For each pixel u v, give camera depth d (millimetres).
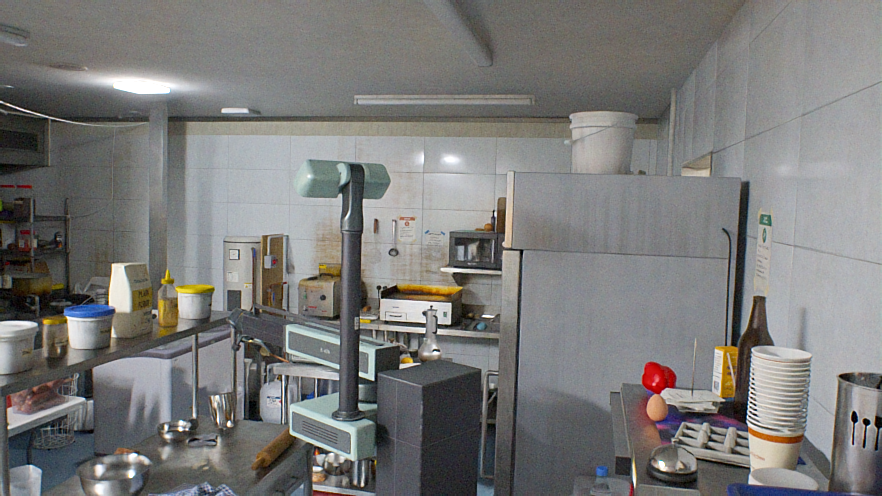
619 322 2087
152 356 4245
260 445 2530
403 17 2507
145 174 6130
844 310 1206
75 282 5841
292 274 5877
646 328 2071
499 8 2350
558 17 2439
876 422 887
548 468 2164
